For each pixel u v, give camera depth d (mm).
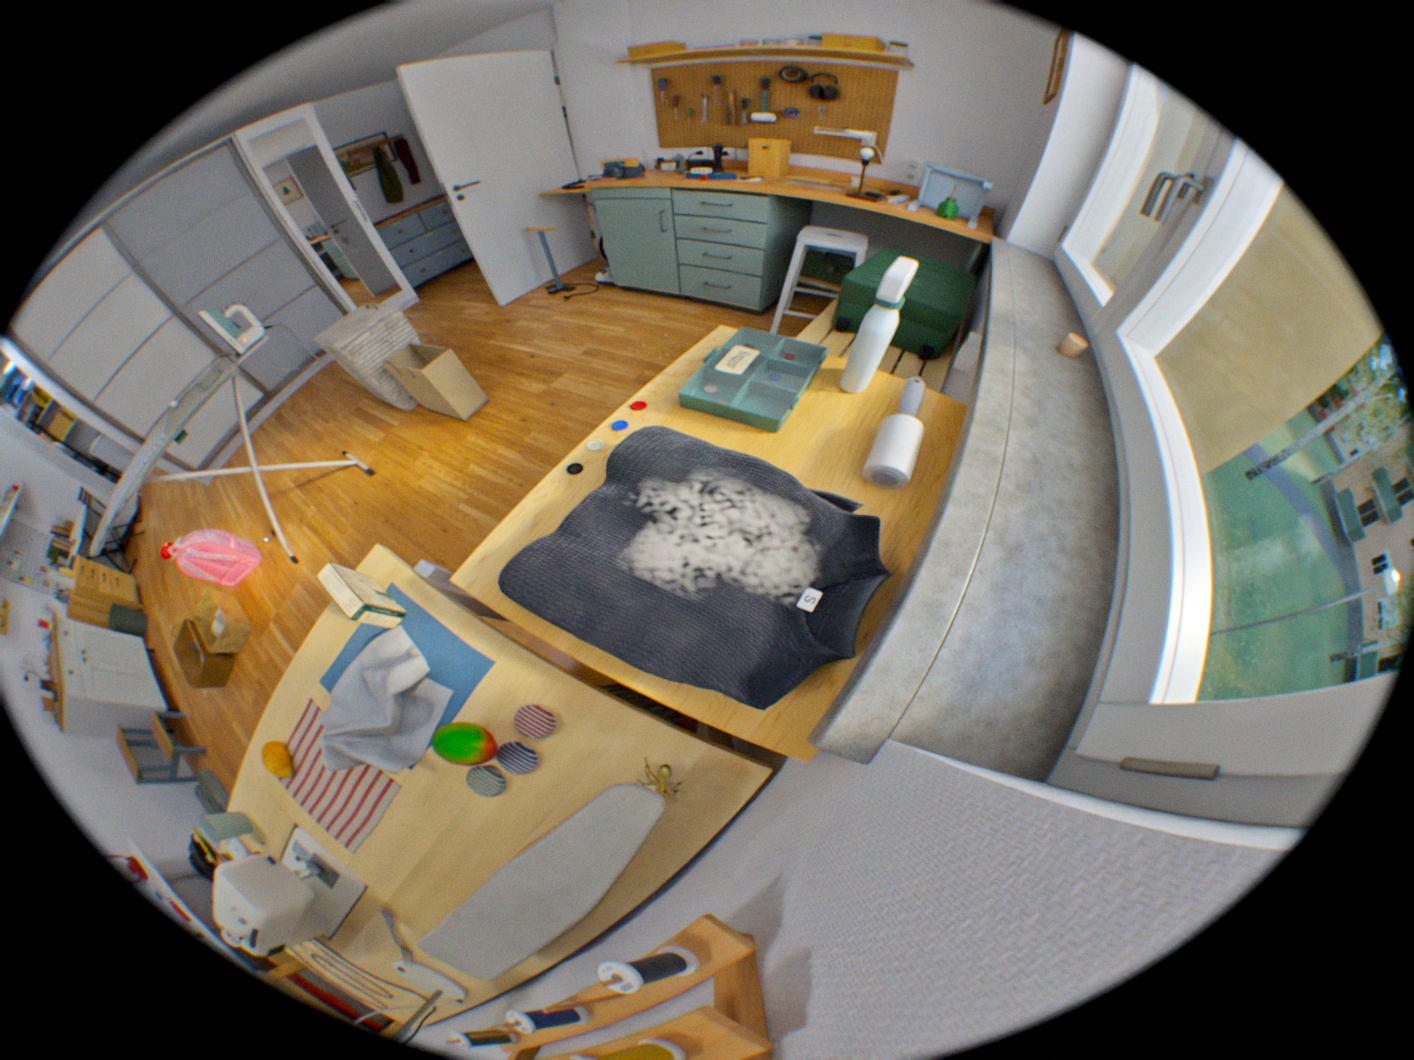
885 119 748
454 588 668
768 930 119
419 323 2133
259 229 884
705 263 1606
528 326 1945
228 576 1161
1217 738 73
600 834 247
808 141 1030
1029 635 268
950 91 447
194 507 1506
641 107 1018
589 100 962
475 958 130
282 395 1867
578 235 2101
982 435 371
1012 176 765
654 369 1682
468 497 1396
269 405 1812
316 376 1981
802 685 334
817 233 1217
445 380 1350
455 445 1527
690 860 328
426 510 1377
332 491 1457
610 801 265
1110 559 293
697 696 333
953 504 332
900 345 1001
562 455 1466
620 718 393
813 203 1429
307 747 346
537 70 664
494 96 734
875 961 52
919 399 451
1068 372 434
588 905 201
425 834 301
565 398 1619
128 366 679
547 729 374
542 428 1540
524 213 1644
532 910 191
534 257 1985
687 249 1554
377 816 304
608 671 346
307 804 293
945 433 467
